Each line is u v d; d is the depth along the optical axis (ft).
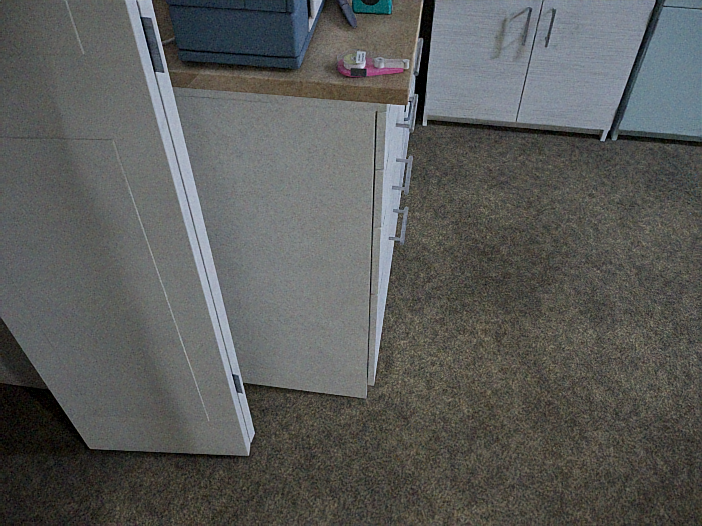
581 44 6.668
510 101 7.296
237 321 4.674
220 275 4.303
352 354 4.768
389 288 6.016
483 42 6.818
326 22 3.465
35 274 3.313
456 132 7.692
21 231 3.074
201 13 2.947
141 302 3.451
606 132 7.471
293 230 3.871
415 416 5.102
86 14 2.238
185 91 3.233
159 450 4.826
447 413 5.119
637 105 7.131
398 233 6.516
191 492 4.684
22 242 3.133
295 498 4.653
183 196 2.949
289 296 4.360
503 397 5.217
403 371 5.391
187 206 3.018
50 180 2.819
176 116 2.755
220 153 3.505
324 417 5.101
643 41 6.772
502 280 6.079
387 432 5.008
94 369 3.985
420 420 5.078
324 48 3.274
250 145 3.431
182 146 2.863
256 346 4.883
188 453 4.893
